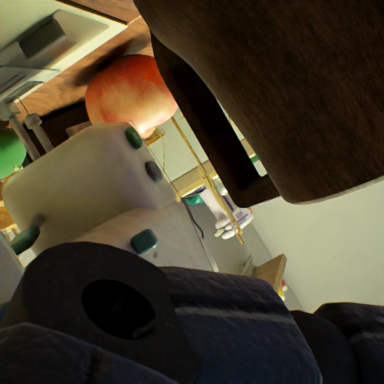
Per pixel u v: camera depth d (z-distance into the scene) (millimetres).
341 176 250
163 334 54
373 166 243
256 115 264
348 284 2627
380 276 2596
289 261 2663
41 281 52
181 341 55
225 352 56
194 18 254
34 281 52
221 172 350
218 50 258
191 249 480
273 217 2651
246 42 247
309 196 265
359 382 68
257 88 255
